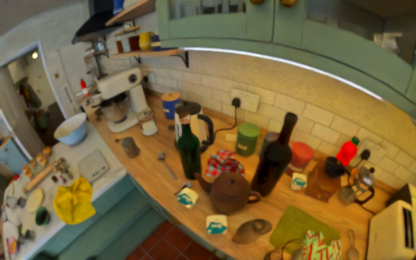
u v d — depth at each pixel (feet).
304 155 1.627
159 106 3.603
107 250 2.633
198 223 1.444
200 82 2.840
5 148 2.571
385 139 1.060
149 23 2.752
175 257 3.054
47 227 0.975
